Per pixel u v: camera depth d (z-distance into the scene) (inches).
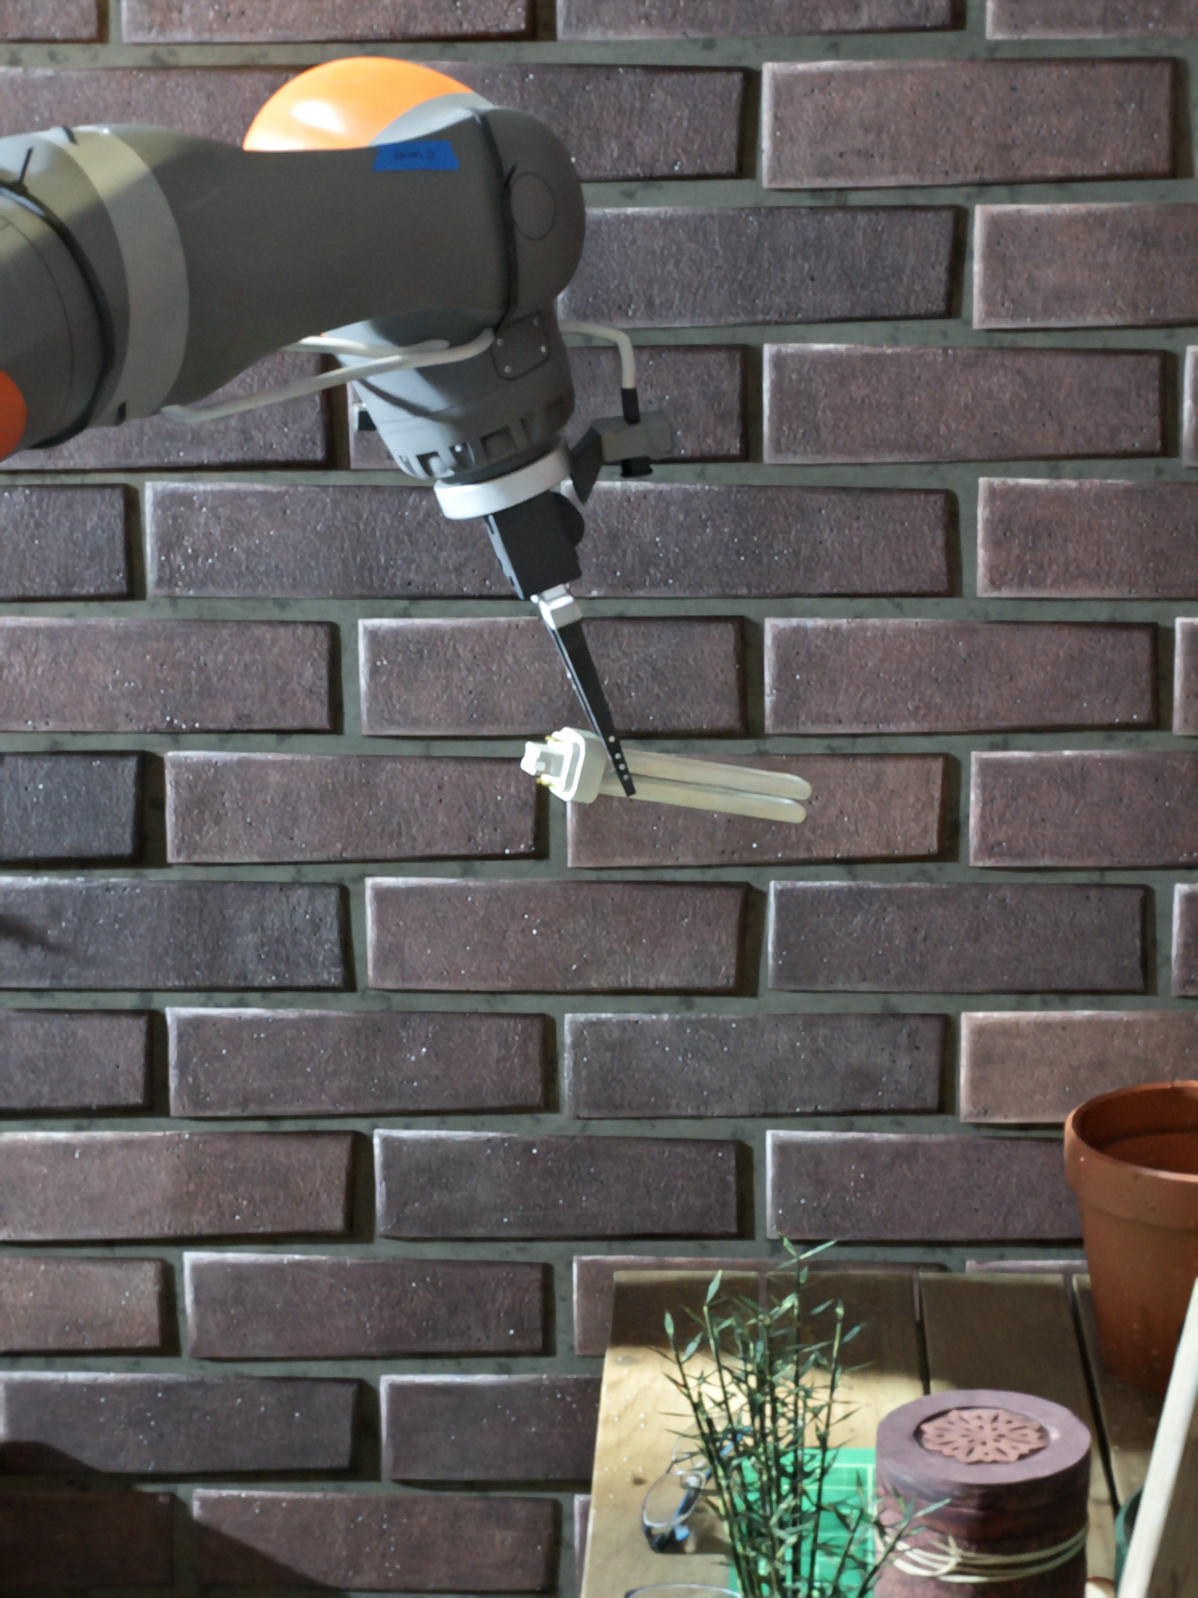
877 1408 74.06
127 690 79.01
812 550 77.52
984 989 79.94
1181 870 79.08
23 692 79.11
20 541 78.23
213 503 77.83
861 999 80.18
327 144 68.29
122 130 65.06
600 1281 82.18
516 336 69.67
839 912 79.62
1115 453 76.69
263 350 65.80
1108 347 76.16
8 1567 84.68
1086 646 77.77
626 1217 81.71
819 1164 81.12
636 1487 70.67
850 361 76.39
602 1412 74.05
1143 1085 77.39
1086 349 76.17
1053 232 75.46
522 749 79.03
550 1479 83.46
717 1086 80.82
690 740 78.81
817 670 78.16
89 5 75.21
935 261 75.81
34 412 62.49
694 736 78.78
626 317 76.36
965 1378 75.44
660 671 78.33
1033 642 77.80
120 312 63.23
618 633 78.15
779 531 77.44
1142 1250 73.35
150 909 80.30
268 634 78.55
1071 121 74.89
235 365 65.77
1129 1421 73.33
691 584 77.82
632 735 78.81
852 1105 80.79
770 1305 79.25
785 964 79.97
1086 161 75.09
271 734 79.19
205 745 79.33
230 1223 82.13
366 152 66.05
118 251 63.12
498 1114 81.28
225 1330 82.86
